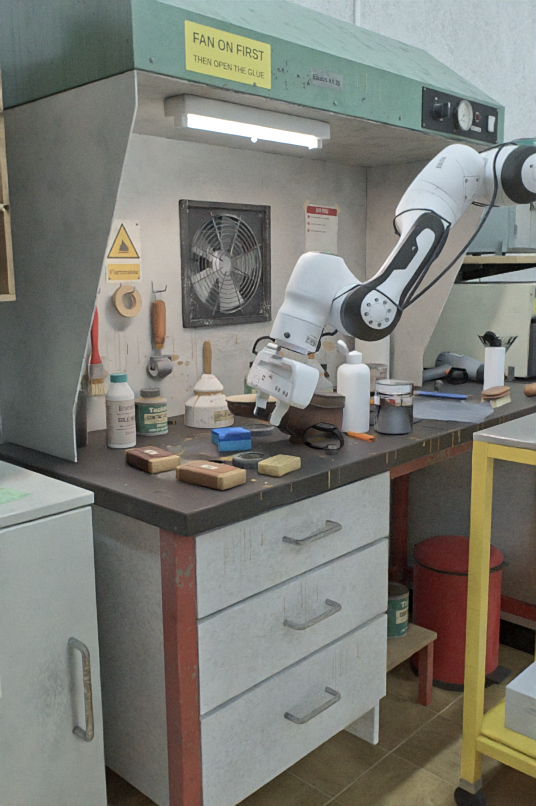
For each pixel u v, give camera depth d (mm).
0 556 1134
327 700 1508
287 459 1351
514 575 2463
